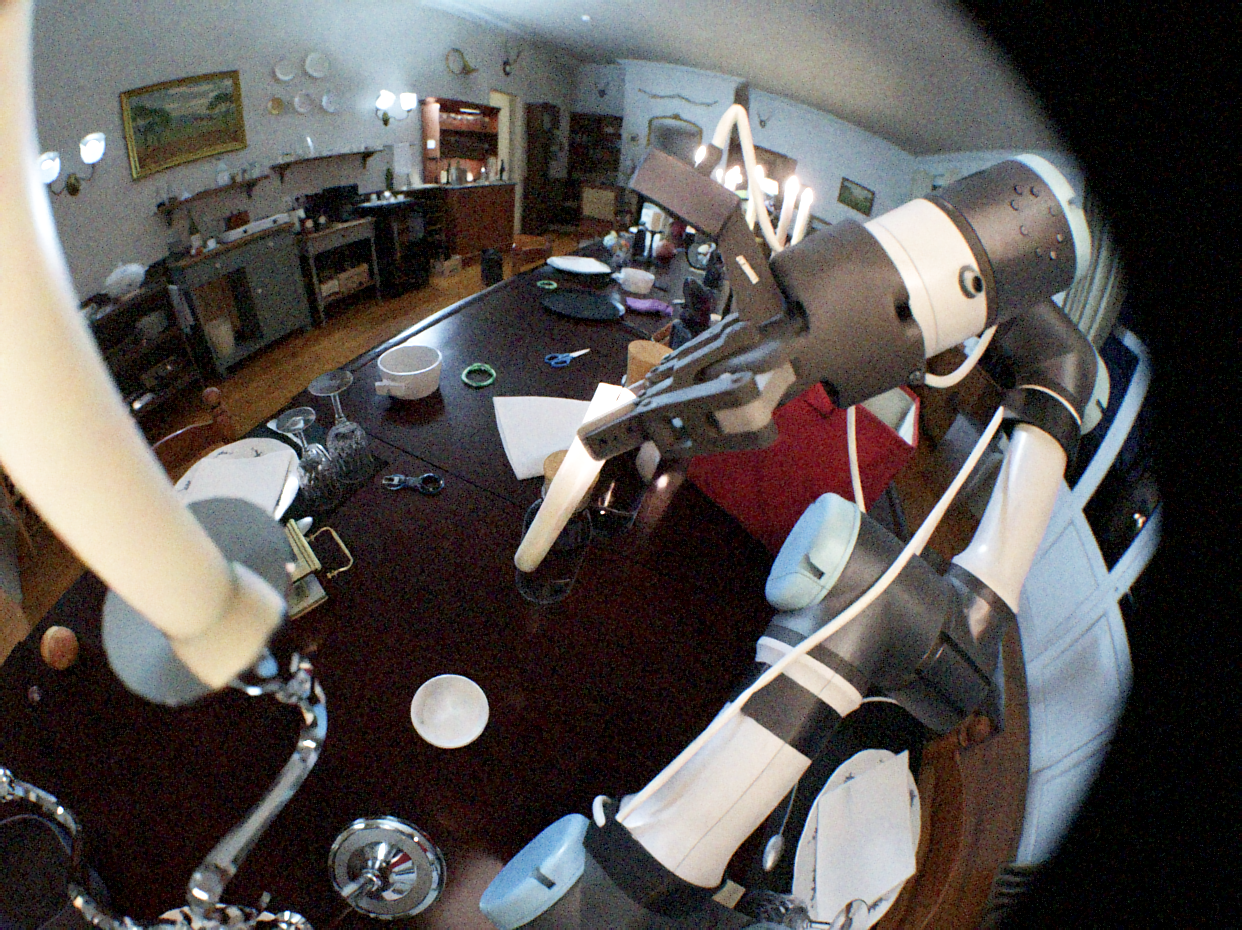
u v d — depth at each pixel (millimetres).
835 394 112
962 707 70
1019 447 67
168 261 1849
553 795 314
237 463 625
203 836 246
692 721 354
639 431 177
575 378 836
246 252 2055
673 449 150
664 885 104
